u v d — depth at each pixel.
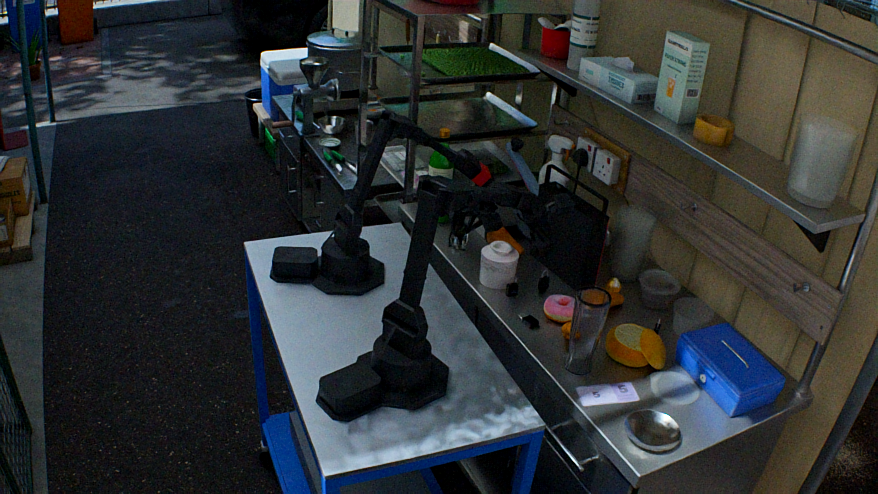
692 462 1.487
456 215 2.022
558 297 1.894
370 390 1.475
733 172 1.504
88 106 5.459
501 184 1.640
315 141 3.278
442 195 1.400
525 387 1.938
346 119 3.546
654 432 1.514
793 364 1.848
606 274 2.084
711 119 1.682
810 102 1.651
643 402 1.607
